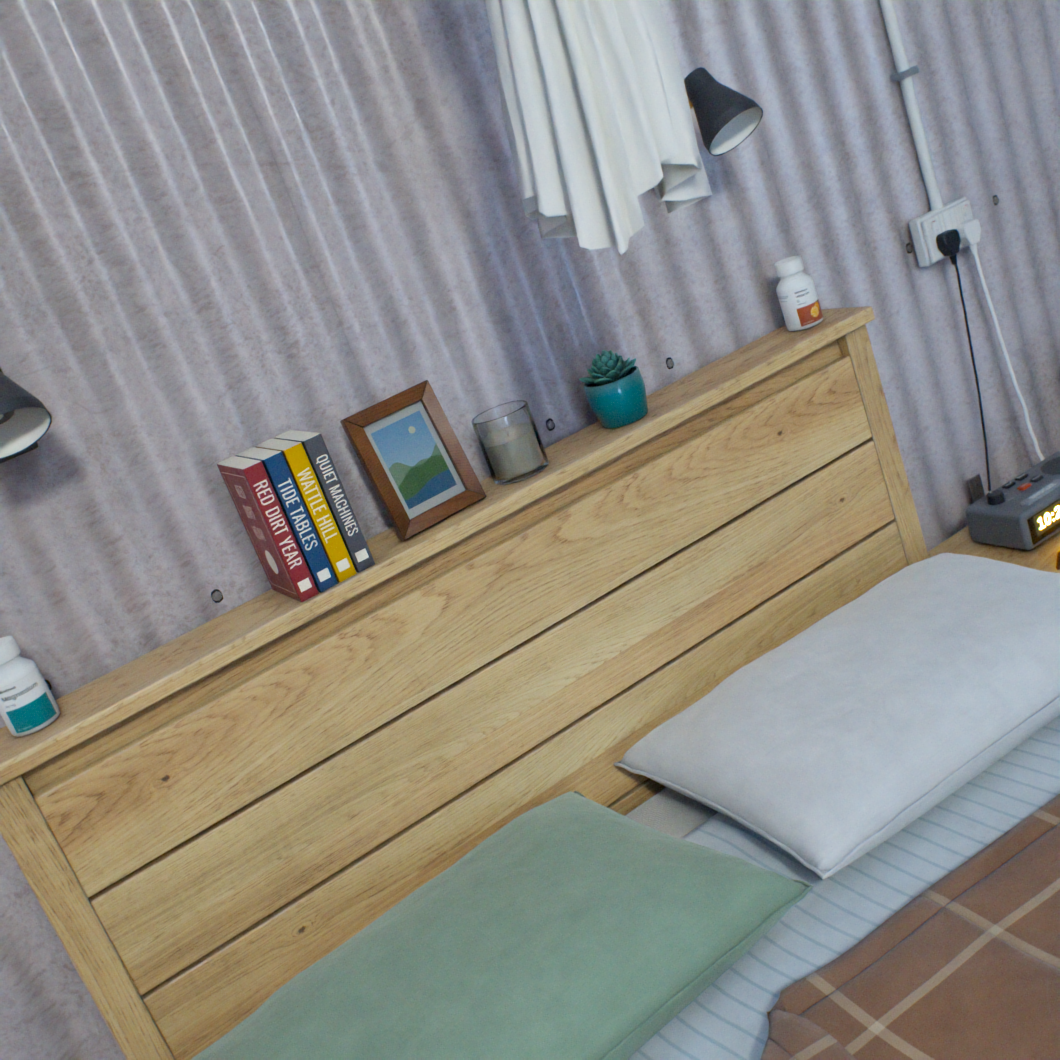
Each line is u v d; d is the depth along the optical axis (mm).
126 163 1499
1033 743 1588
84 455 1524
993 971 1224
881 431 1976
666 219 1911
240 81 1564
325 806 1571
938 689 1543
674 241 1923
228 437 1602
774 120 1987
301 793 1553
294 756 1544
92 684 1512
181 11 1520
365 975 1375
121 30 1489
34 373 1486
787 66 1998
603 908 1358
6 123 1444
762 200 1985
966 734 1497
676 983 1302
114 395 1532
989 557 2073
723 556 1846
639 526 1766
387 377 1702
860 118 2064
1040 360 2354
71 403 1506
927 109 2137
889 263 2137
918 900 1353
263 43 1570
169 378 1557
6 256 1451
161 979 1488
